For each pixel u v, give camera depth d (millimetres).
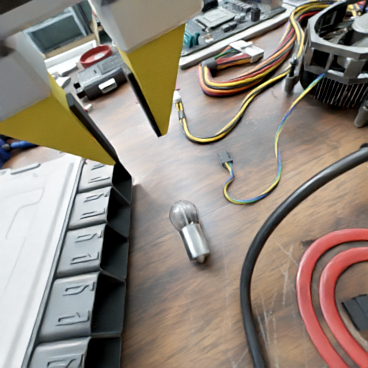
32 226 153
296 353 112
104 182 165
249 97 231
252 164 187
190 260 142
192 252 140
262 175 178
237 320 126
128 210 185
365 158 97
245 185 177
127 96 308
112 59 344
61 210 157
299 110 210
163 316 137
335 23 186
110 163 83
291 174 172
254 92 234
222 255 149
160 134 85
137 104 289
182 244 161
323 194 156
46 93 51
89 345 134
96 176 170
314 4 288
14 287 128
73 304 117
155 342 130
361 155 97
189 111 252
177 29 57
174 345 127
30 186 180
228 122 225
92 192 163
